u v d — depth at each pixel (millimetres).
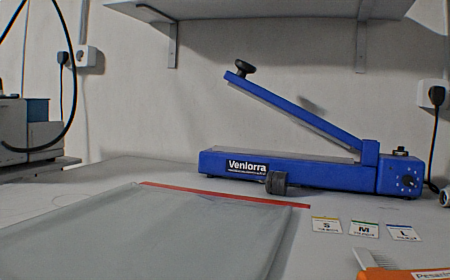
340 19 784
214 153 754
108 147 1052
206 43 910
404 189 612
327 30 798
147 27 970
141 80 990
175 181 718
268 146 874
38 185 604
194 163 951
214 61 906
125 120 1021
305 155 710
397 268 339
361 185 647
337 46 793
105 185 648
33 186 594
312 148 835
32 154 750
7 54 1210
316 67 815
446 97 673
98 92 1050
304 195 650
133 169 812
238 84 746
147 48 975
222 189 673
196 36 918
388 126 766
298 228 472
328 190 694
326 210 557
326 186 672
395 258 365
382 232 452
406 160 612
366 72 774
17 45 1183
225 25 887
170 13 847
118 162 886
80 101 1080
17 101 695
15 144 697
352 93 790
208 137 930
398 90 750
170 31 936
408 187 609
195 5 764
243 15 838
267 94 725
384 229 464
